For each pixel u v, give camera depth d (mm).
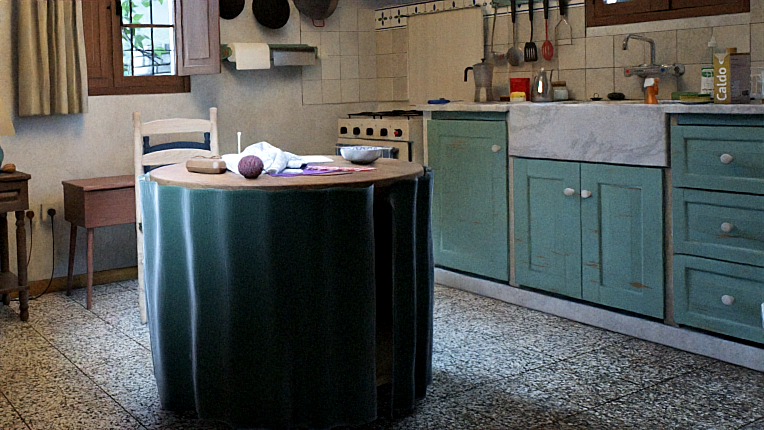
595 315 3113
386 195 2215
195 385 2272
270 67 4596
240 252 2159
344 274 2165
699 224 2721
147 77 4205
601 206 3054
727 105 2607
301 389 2179
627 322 2994
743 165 2586
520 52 3970
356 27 4903
